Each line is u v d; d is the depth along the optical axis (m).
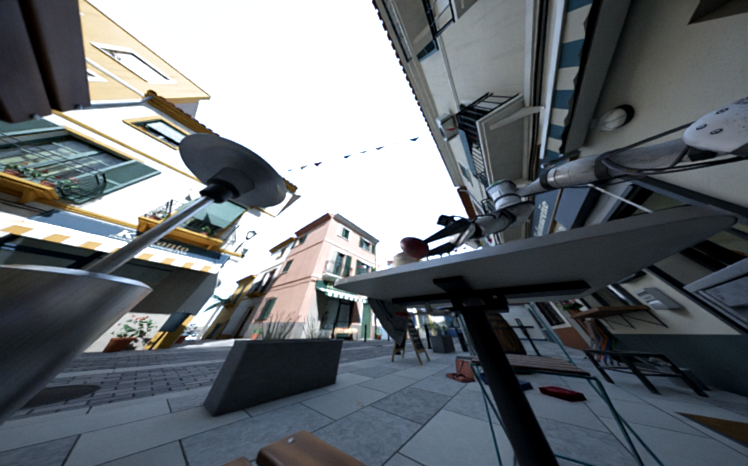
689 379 1.446
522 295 0.394
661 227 0.166
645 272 1.636
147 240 0.819
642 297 1.723
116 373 1.640
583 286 0.323
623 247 0.205
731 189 0.893
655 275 1.491
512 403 0.293
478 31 1.947
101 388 1.253
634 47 0.937
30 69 0.121
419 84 4.944
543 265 0.265
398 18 2.688
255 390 1.063
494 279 0.340
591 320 3.078
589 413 1.035
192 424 0.823
